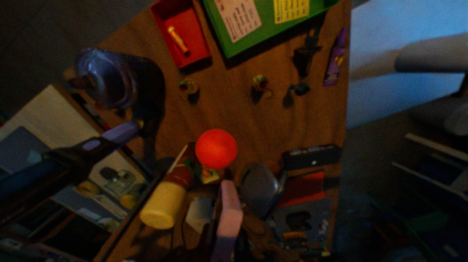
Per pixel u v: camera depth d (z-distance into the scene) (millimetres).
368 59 334
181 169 231
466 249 1046
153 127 294
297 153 313
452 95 884
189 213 424
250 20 197
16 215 102
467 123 772
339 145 318
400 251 1603
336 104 264
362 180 1430
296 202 437
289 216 476
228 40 214
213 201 446
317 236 593
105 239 1698
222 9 192
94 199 505
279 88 253
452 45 231
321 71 233
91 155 158
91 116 351
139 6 724
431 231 1281
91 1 713
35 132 338
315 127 294
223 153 224
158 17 191
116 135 201
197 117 294
